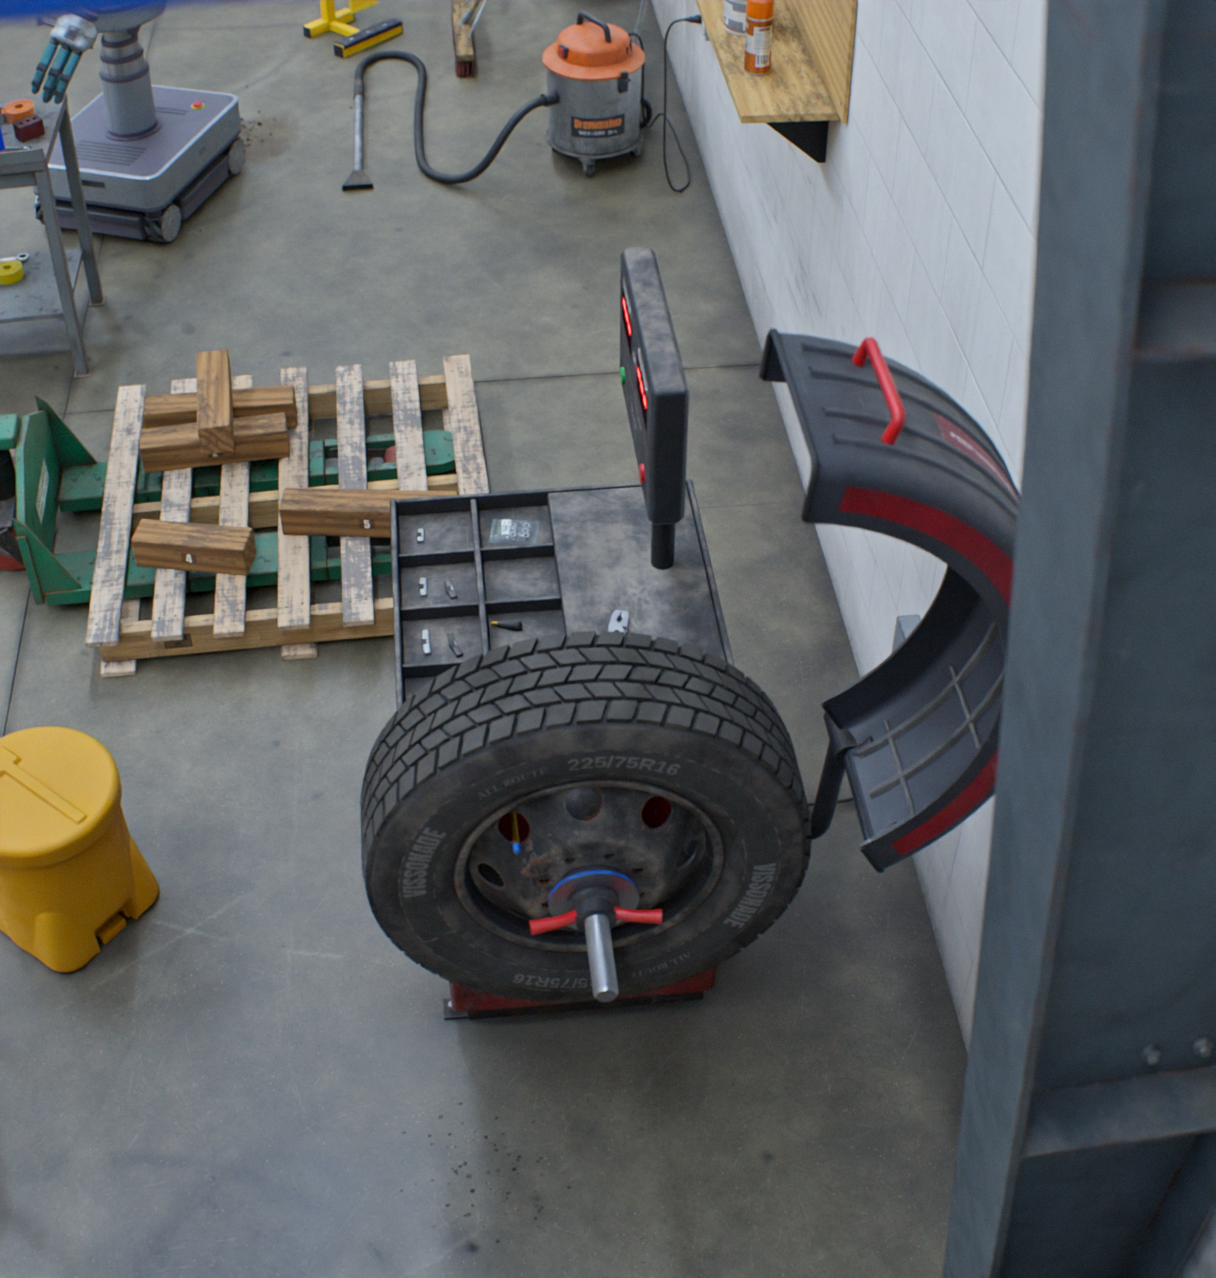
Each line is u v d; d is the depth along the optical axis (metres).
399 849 2.816
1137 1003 2.023
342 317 5.533
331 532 4.558
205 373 4.792
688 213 5.995
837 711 3.021
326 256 5.798
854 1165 3.408
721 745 2.742
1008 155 2.907
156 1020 3.642
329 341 5.437
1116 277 1.219
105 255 5.827
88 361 5.374
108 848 3.623
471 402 4.987
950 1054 3.595
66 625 4.514
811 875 3.940
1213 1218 2.322
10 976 3.713
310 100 6.632
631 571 3.313
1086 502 1.386
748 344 5.425
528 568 3.371
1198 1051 2.104
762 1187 3.374
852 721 3.040
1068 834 1.625
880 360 2.370
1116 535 1.503
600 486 3.491
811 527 4.800
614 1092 3.533
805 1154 3.428
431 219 5.966
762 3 4.075
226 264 5.770
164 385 5.276
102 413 5.177
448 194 6.090
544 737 2.682
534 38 7.020
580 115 6.014
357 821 4.048
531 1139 3.453
